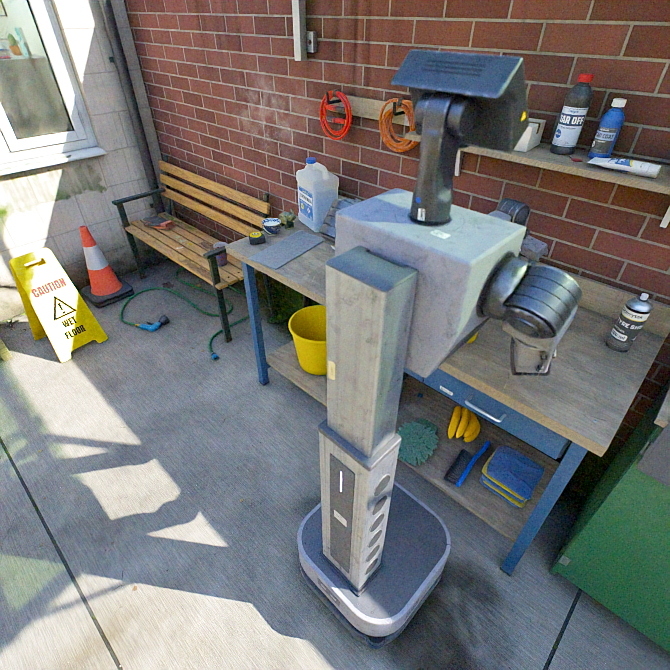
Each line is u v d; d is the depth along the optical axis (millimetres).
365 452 899
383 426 874
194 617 1468
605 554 1334
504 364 1226
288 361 2284
